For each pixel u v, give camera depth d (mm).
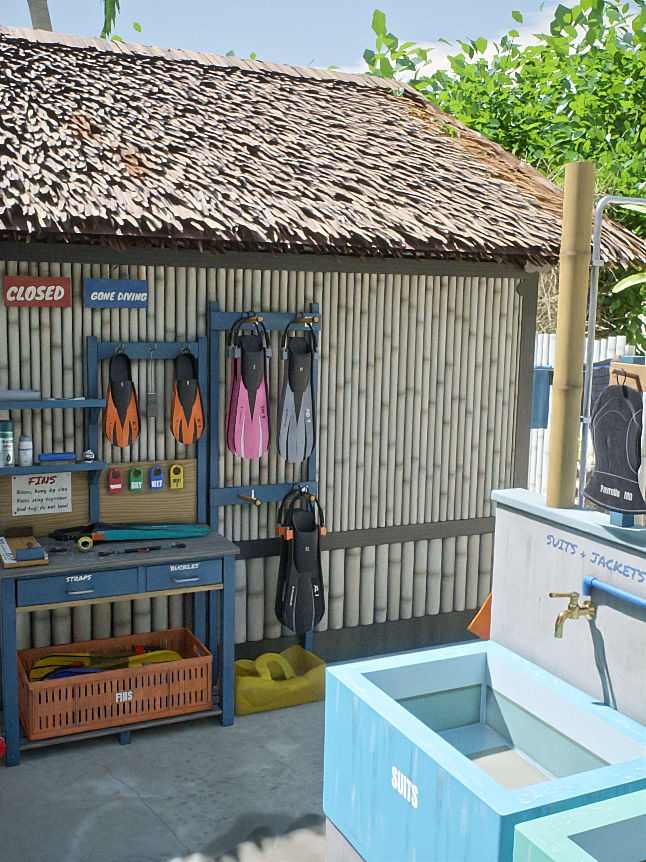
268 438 4115
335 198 4345
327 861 2928
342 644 4672
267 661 4301
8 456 3721
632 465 2442
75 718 3680
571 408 2776
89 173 3980
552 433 2816
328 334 4409
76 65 5455
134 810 3289
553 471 2820
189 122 4955
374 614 4758
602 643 2644
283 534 4284
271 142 4852
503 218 4546
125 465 4041
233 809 3309
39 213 3356
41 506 3910
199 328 4135
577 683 2748
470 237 4337
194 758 3667
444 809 2269
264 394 4081
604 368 6689
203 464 4180
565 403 2776
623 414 2462
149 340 4044
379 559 4710
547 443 8119
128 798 3366
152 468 4073
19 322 3816
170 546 3785
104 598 3639
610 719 2545
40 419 3894
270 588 4470
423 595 4851
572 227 2706
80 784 3455
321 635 4613
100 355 3916
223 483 4287
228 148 4710
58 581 3550
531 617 2931
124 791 3413
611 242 4617
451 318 4686
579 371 2768
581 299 2734
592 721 2575
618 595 2543
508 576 3031
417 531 4772
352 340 4480
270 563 4452
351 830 2740
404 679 2896
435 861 2318
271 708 4091
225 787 3456
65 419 3940
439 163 5177
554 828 2011
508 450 4956
